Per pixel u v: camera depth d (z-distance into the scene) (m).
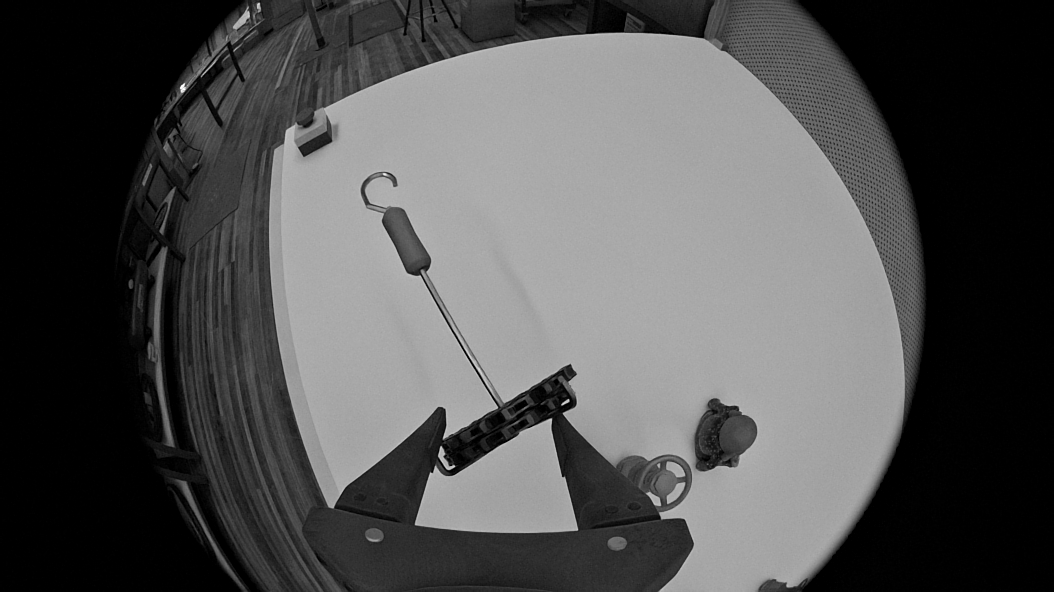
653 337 0.427
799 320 0.432
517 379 0.411
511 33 1.853
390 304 0.443
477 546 0.077
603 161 0.527
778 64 0.572
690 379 0.407
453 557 0.071
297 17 2.837
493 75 0.615
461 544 0.077
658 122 0.569
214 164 1.582
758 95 0.656
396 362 0.417
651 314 0.438
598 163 0.525
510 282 0.453
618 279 0.455
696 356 0.418
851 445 0.337
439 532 0.081
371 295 0.447
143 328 0.793
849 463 0.322
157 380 0.797
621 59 0.653
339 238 0.480
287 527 0.869
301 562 0.808
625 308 0.441
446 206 0.495
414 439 0.144
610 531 0.083
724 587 0.280
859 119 0.355
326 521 0.074
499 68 0.625
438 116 0.568
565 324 0.434
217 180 1.500
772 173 0.541
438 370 0.414
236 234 1.334
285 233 0.487
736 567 0.294
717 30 0.688
